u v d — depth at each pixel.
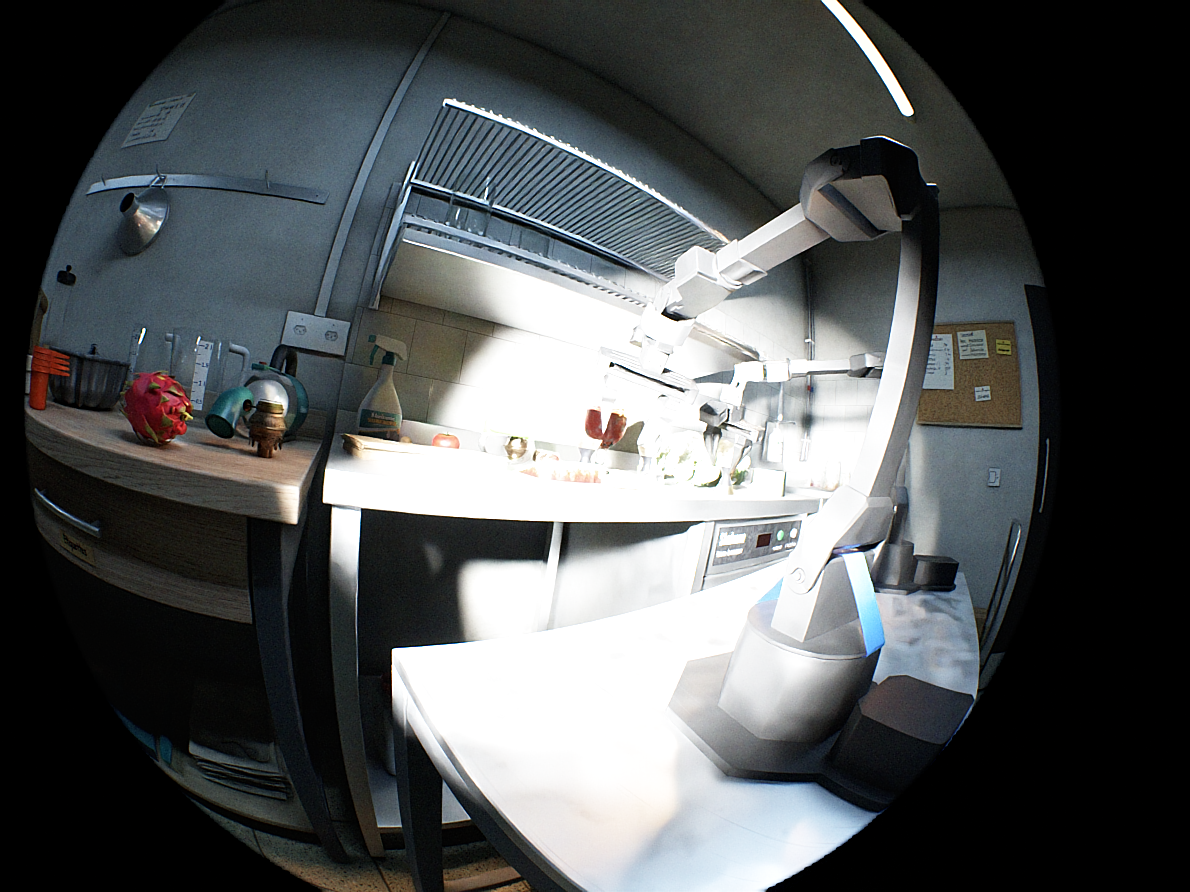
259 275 0.832
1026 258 0.583
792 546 0.958
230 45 0.588
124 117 0.360
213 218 0.740
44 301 0.273
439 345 1.076
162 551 0.291
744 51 0.970
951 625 0.277
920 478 1.412
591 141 1.317
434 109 1.026
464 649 0.316
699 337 0.996
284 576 0.383
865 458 0.212
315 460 0.627
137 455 0.262
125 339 0.627
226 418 0.444
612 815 0.135
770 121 1.328
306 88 0.810
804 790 0.122
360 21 0.840
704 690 0.260
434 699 0.233
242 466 0.380
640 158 1.437
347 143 0.910
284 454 0.545
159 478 0.275
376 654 0.990
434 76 1.012
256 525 0.355
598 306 0.873
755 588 0.558
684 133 1.587
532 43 1.181
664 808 0.138
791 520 0.942
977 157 0.578
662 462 0.935
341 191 0.920
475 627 1.142
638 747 0.200
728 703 0.227
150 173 0.580
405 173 1.005
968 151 0.619
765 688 0.201
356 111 0.907
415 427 1.032
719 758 0.173
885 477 0.206
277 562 0.365
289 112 0.801
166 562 0.292
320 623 0.916
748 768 0.155
